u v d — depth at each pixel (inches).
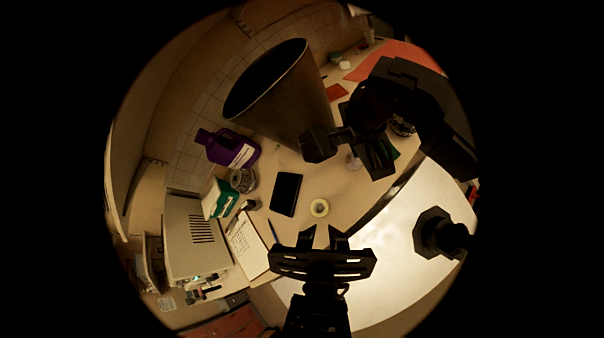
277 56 8.27
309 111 7.57
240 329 34.75
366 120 4.06
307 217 14.70
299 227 14.95
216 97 14.28
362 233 15.77
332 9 7.01
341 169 13.67
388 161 5.67
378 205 33.46
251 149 19.23
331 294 3.34
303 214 15.05
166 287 30.75
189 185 21.81
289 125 7.82
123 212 5.10
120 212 4.41
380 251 13.63
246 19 6.42
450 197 8.51
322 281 3.76
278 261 5.70
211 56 9.01
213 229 22.19
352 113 4.29
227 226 22.68
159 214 19.71
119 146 3.06
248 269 17.67
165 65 3.99
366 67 13.24
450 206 8.30
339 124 14.73
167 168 15.85
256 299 55.60
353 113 4.25
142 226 16.63
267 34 9.78
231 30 7.10
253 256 17.59
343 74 15.66
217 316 38.92
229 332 29.60
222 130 14.84
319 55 16.09
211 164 22.54
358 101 4.07
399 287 10.03
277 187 17.17
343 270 4.97
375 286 12.25
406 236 11.99
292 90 5.50
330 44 14.41
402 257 11.47
